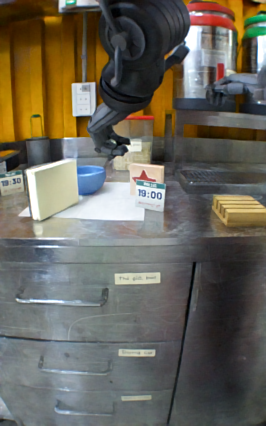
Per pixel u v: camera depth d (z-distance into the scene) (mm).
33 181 439
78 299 463
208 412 649
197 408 635
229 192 612
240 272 450
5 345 516
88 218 478
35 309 473
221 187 607
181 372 558
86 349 517
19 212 508
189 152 986
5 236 410
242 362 555
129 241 411
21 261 421
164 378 565
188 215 493
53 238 407
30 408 628
